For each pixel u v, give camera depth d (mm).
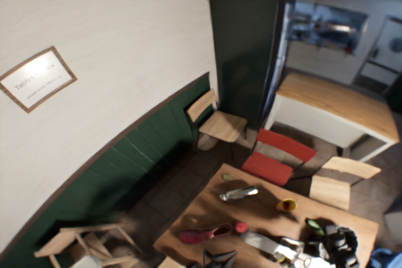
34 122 445
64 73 479
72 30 403
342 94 1122
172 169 1718
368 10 1225
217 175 889
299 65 3190
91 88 630
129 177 1169
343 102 1039
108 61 631
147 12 619
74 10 351
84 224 869
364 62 2055
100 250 667
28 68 337
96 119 733
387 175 1148
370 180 1189
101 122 769
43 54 356
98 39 522
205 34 1092
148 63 840
